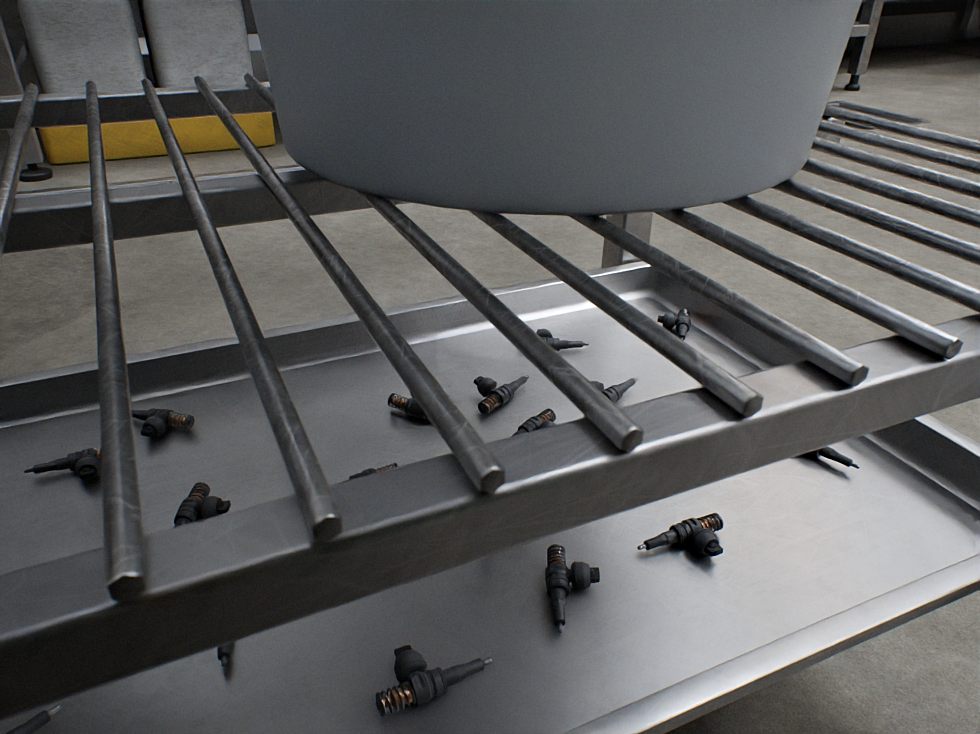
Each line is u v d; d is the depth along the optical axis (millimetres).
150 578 118
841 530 398
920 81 2406
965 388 189
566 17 213
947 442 429
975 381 189
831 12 245
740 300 196
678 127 236
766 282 1045
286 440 141
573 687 314
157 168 1497
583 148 235
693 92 231
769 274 1069
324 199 311
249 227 1215
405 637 335
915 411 184
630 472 149
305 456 136
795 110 260
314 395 506
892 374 175
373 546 129
